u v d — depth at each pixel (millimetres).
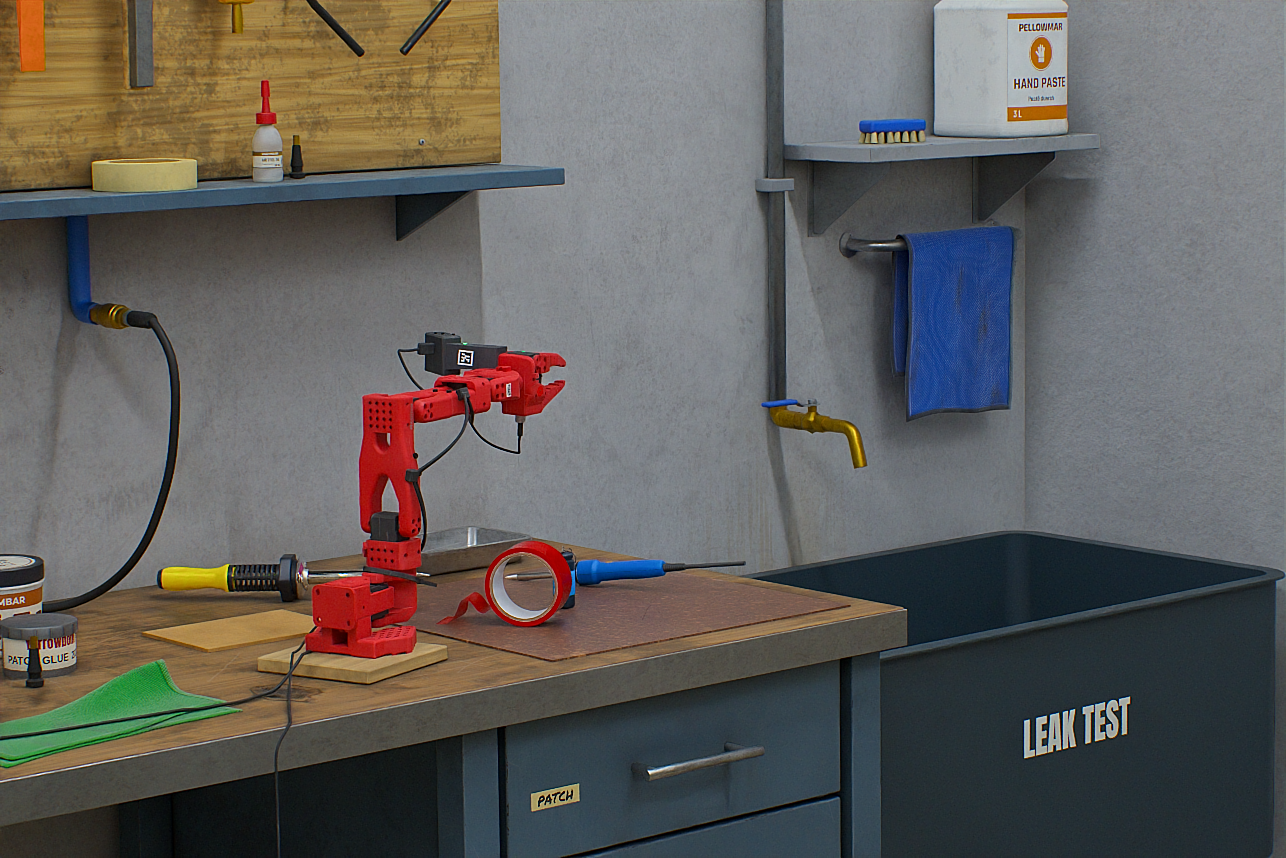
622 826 3329
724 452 4280
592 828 3302
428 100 3848
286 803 3502
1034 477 4653
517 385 3431
